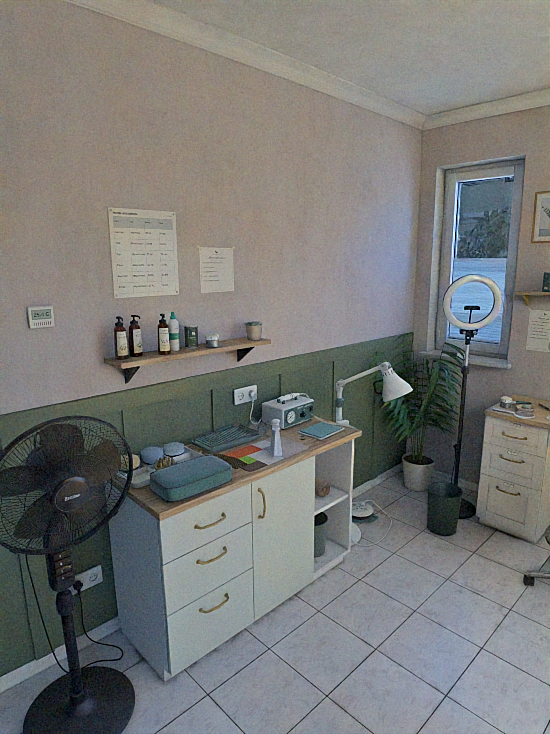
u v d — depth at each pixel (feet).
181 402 7.286
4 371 5.465
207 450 6.986
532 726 5.392
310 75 8.012
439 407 10.606
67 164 5.605
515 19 6.194
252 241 7.796
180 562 5.700
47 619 6.230
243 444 7.335
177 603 5.761
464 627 6.976
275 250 8.185
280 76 7.652
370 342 10.560
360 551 8.909
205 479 5.738
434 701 5.767
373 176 9.806
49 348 5.787
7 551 5.774
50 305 5.682
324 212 8.916
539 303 9.618
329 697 5.855
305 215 8.572
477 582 7.977
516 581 7.976
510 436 8.777
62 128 5.501
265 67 7.393
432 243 11.116
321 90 8.341
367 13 6.110
